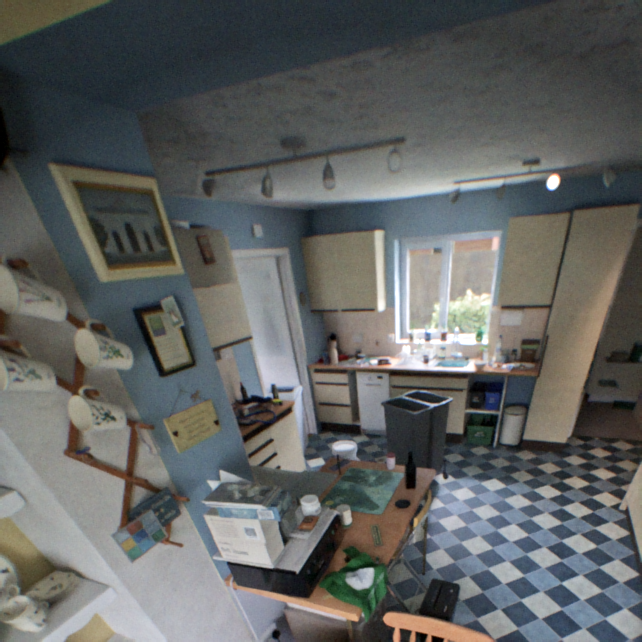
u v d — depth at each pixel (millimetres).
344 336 4914
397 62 1002
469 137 1771
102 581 1252
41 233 840
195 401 1319
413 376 4357
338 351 5075
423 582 2843
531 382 4479
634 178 3175
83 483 1030
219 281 1546
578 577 2786
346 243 3984
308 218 4174
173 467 1289
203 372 1326
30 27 615
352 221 4079
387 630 2293
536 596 2664
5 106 746
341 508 1853
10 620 1059
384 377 4498
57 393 931
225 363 3468
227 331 3054
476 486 3911
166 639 1420
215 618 1660
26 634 1100
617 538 3113
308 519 1613
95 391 931
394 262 4186
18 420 869
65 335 922
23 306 766
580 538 3142
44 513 1060
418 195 3658
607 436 4675
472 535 3262
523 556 3007
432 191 3458
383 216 3954
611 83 1255
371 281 4132
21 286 749
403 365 4472
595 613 2513
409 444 3525
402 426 3468
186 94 886
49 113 809
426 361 4346
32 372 808
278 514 1247
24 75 747
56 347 909
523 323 4118
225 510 1278
